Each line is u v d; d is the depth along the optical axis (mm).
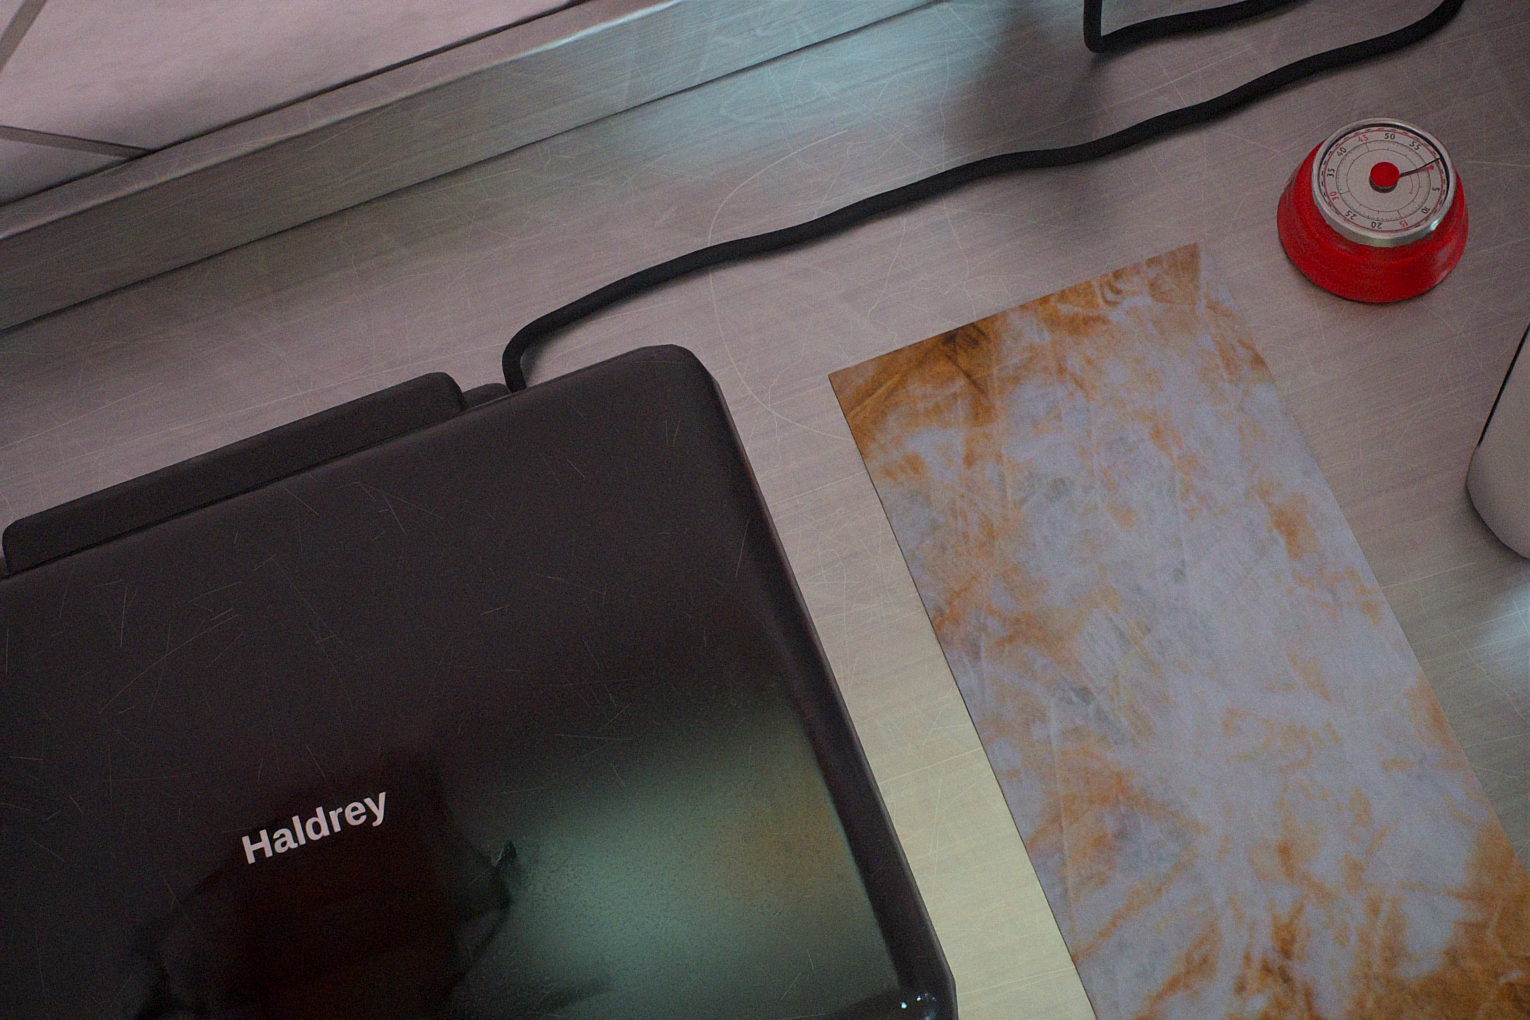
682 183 976
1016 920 842
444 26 932
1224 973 826
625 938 719
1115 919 837
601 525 775
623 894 725
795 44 991
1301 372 916
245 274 978
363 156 957
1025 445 913
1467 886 830
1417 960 822
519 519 778
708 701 747
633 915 722
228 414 952
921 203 962
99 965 731
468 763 746
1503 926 824
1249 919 833
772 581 765
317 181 961
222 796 749
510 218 977
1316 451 903
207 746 757
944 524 903
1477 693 859
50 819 752
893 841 735
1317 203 911
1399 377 912
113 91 900
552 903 726
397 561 776
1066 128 969
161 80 904
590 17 940
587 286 961
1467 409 904
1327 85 966
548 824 736
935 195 963
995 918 843
